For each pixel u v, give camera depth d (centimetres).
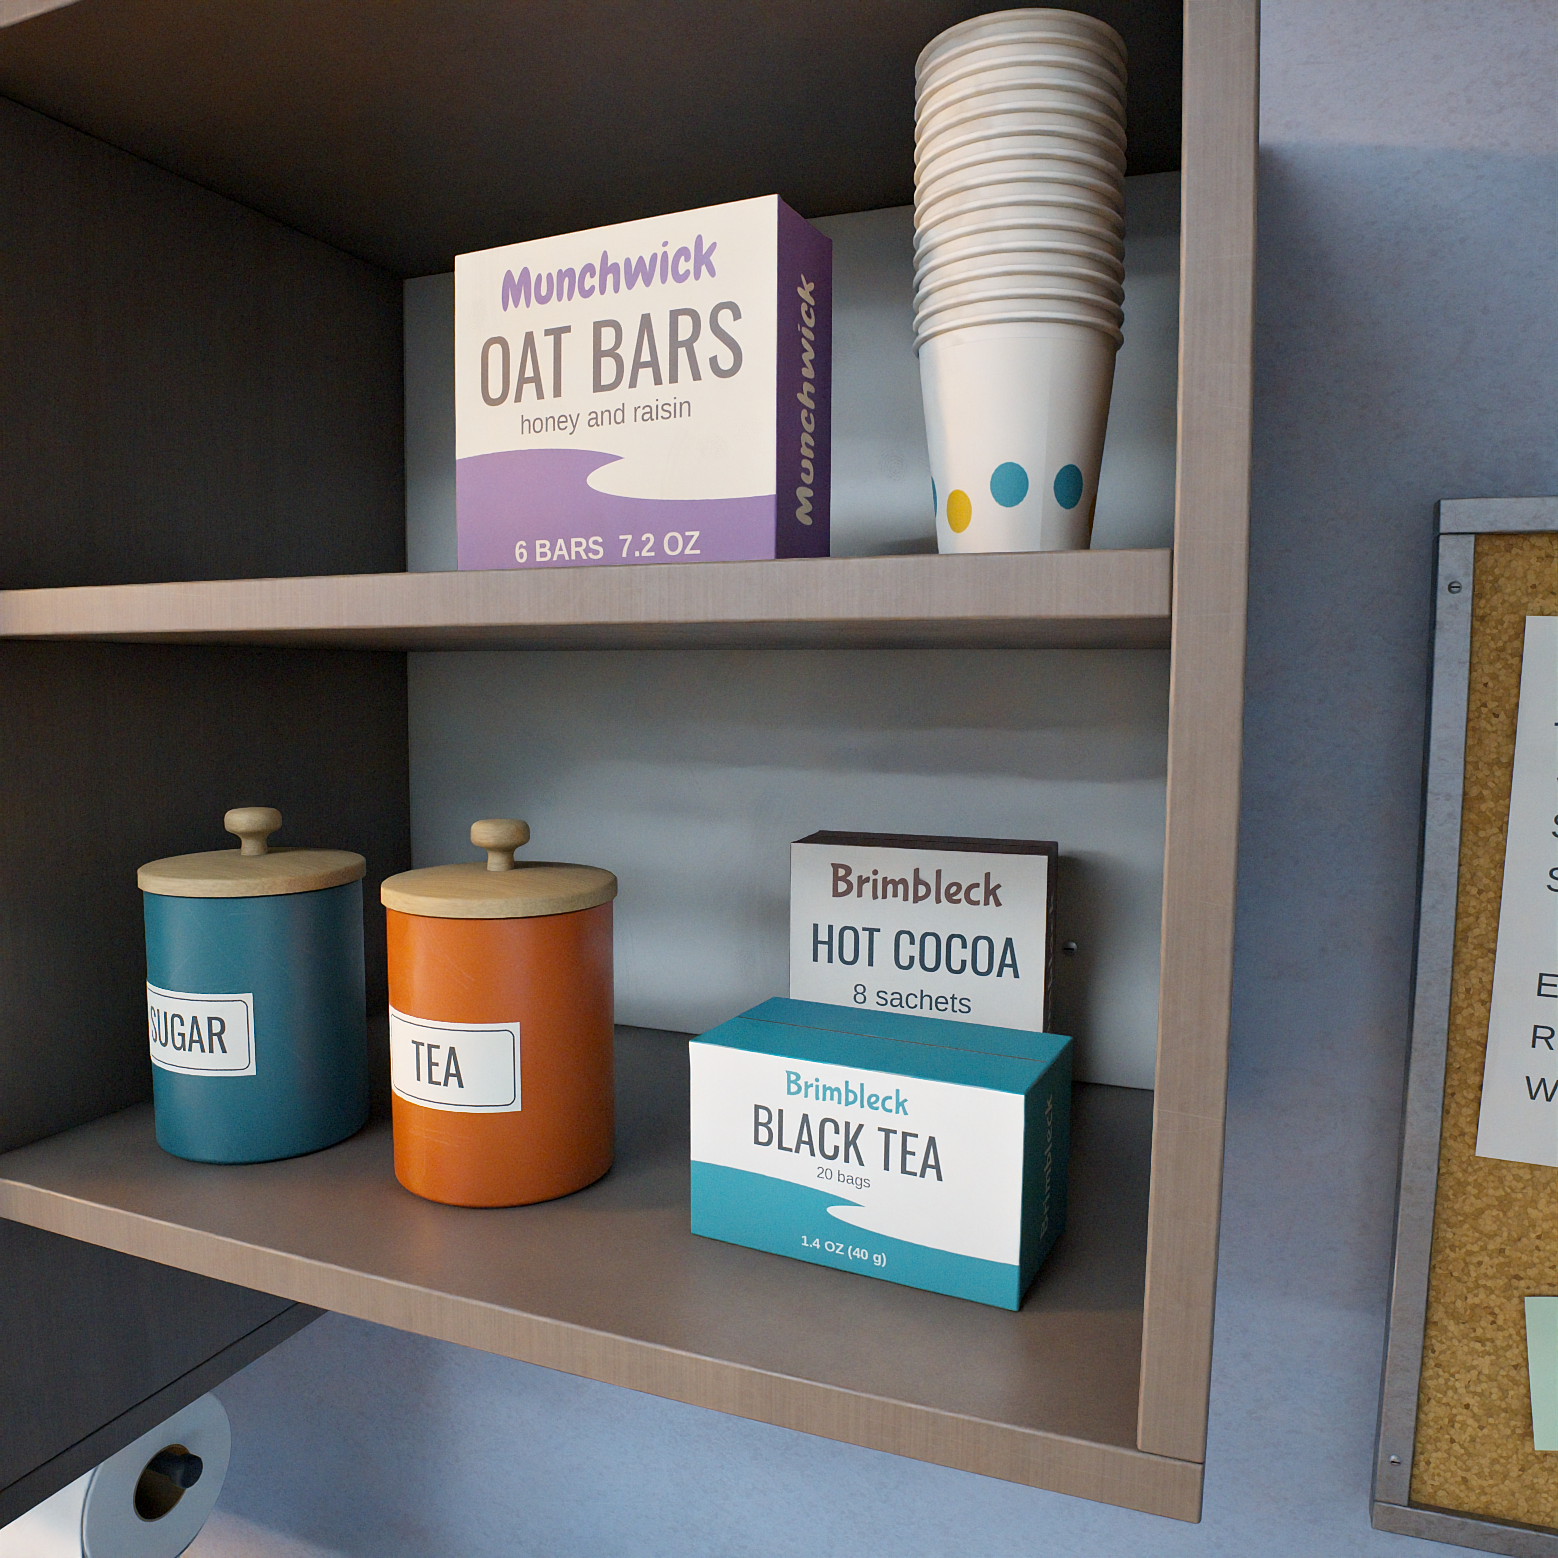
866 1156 40.4
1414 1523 56.0
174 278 56.7
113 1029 55.4
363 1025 53.9
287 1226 44.1
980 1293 39.1
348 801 69.9
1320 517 56.5
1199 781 29.4
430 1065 45.6
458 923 44.8
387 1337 82.0
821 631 39.9
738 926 67.5
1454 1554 57.7
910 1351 36.3
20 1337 51.1
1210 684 29.2
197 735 59.4
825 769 64.9
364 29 43.8
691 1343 36.7
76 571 52.7
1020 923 52.9
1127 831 59.3
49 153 50.2
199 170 56.2
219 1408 69.9
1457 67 52.7
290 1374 85.8
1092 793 59.8
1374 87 54.1
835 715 64.4
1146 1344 31.0
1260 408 57.1
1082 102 38.2
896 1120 39.9
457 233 65.0
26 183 49.3
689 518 41.9
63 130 50.7
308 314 65.2
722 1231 43.4
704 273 41.0
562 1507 77.7
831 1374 35.0
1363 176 54.6
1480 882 53.5
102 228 52.9
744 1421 72.0
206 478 59.2
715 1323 37.9
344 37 44.4
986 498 39.9
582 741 70.3
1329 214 55.2
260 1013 49.2
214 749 60.5
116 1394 55.8
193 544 58.7
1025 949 52.9
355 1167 49.7
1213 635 29.1
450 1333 39.5
